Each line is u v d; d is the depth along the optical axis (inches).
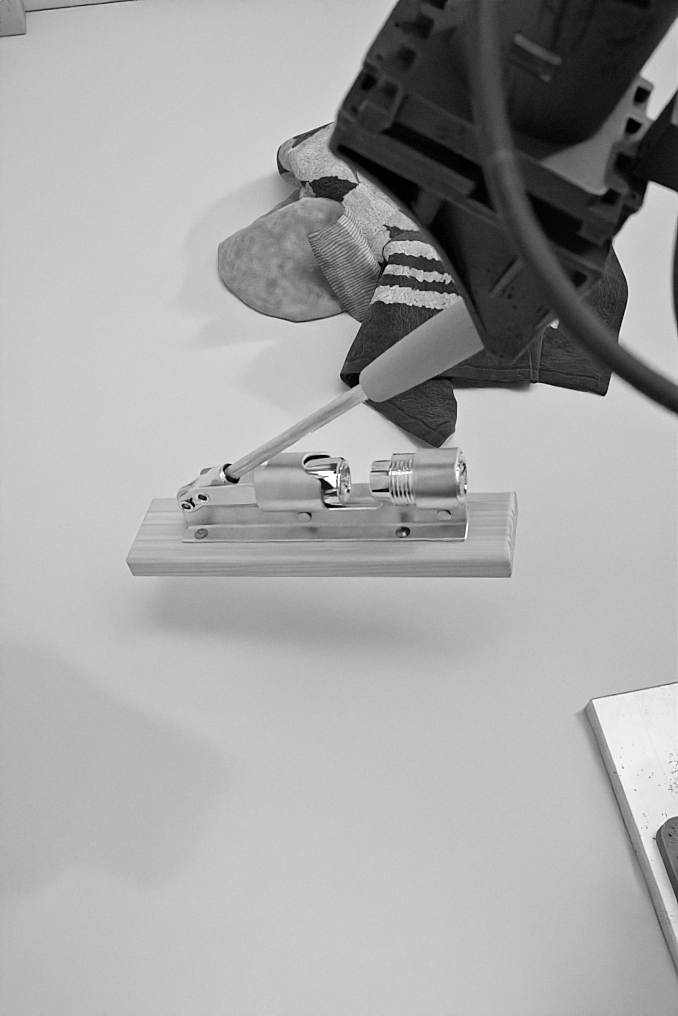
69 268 29.66
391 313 26.01
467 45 12.13
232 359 27.80
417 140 12.68
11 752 21.73
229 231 30.56
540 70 11.58
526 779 21.50
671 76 34.97
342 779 21.47
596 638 23.31
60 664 22.85
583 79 11.61
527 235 8.63
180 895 20.17
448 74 12.39
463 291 14.91
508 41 11.58
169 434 26.39
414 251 26.27
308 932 19.81
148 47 35.64
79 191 31.49
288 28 36.32
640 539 24.77
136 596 23.81
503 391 27.26
